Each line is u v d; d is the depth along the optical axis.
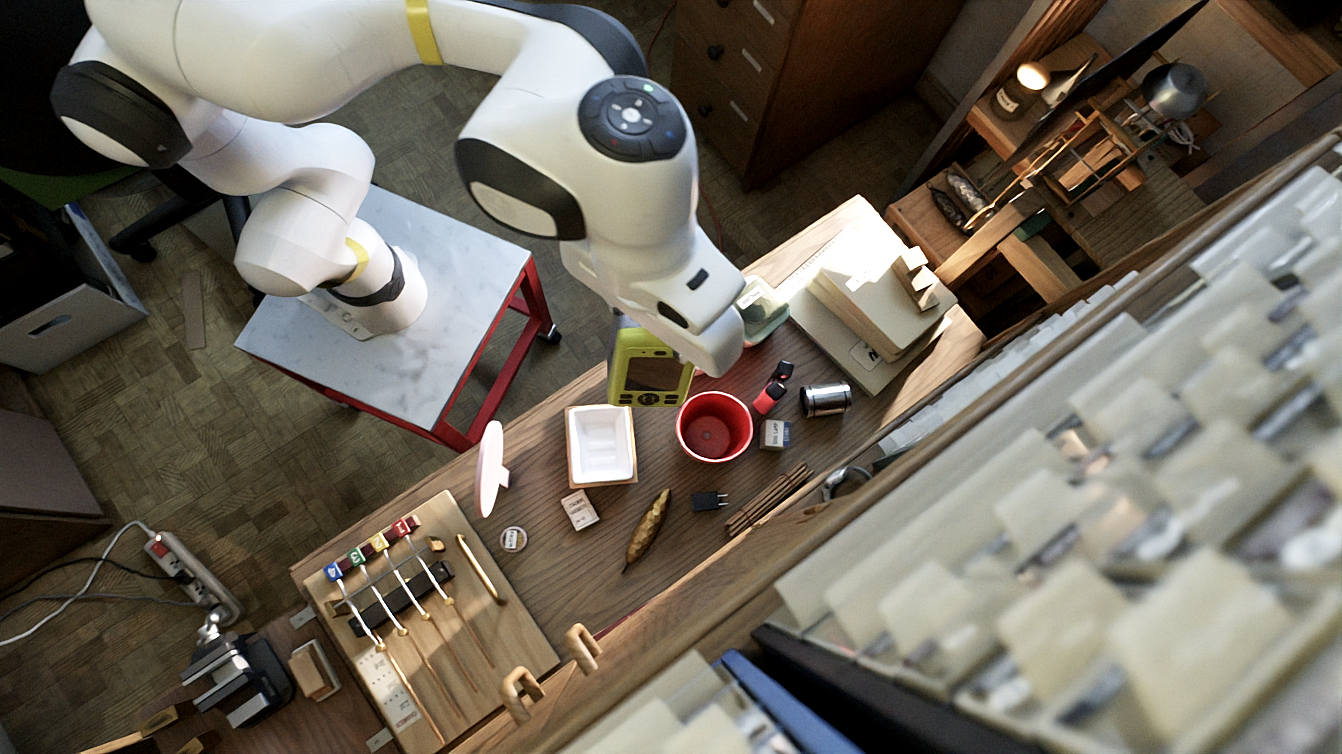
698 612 0.498
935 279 1.117
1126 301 0.535
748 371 1.149
